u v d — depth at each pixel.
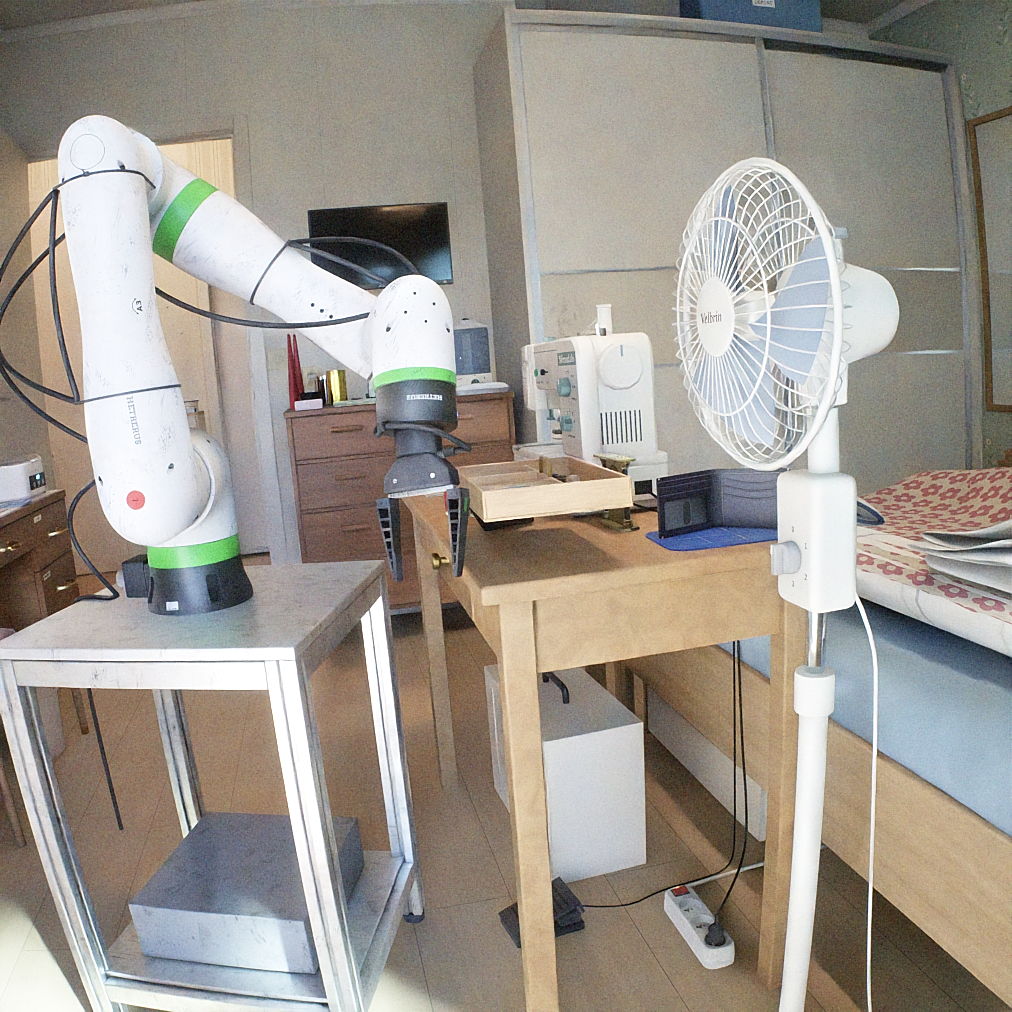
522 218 2.810
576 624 1.039
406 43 3.198
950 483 2.021
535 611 1.025
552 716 1.619
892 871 1.035
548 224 2.847
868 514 1.681
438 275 3.264
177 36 3.001
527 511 0.985
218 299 4.750
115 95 2.989
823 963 1.240
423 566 1.892
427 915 1.494
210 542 1.135
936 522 1.822
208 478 1.058
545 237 2.852
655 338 2.990
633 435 1.325
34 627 1.101
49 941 1.394
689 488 1.143
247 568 1.397
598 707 1.643
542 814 1.057
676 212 2.935
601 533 1.211
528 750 1.038
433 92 3.254
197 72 3.044
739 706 1.355
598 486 0.995
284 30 3.088
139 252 0.919
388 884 1.359
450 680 2.729
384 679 1.384
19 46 2.860
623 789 1.567
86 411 0.931
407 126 3.256
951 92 3.128
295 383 3.059
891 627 1.301
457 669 2.828
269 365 3.283
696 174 2.929
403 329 1.003
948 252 3.245
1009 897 0.807
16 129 2.920
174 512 0.954
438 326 1.018
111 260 0.896
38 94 2.916
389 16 3.164
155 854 1.731
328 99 3.173
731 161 2.949
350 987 1.040
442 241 3.246
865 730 1.111
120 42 2.954
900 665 1.130
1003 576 1.011
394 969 1.340
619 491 1.001
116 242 0.895
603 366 1.265
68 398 0.934
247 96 3.104
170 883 1.204
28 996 1.226
